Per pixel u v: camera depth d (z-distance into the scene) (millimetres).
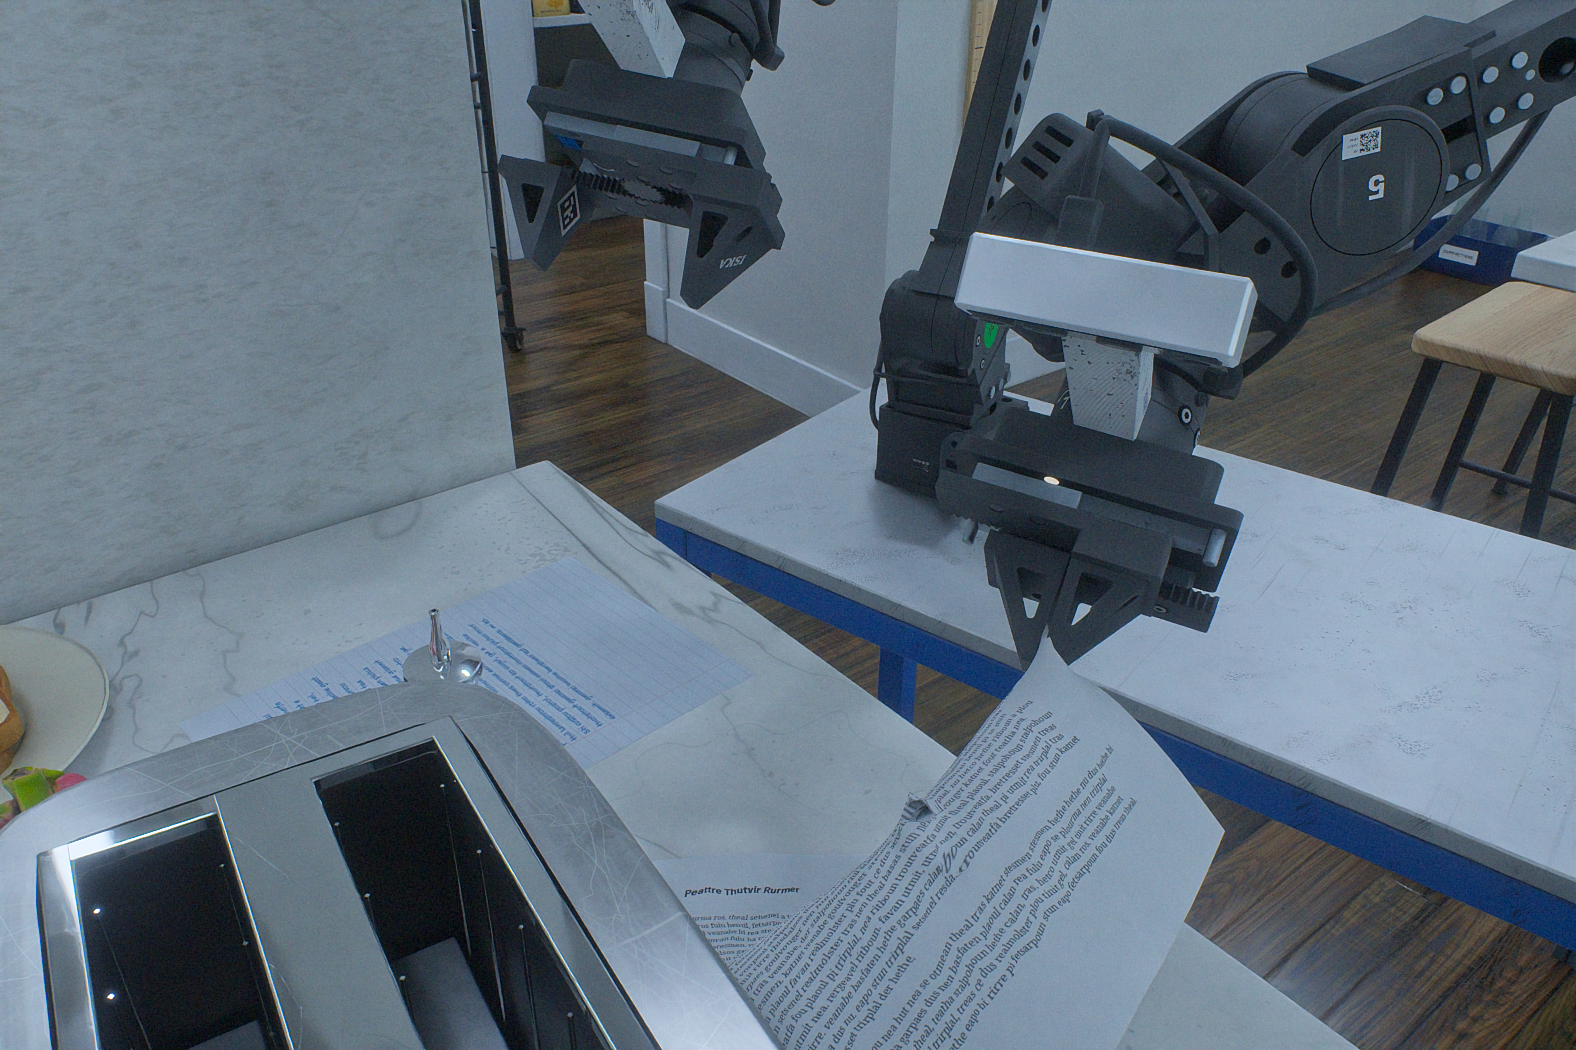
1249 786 738
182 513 761
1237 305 361
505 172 563
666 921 275
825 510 983
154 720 640
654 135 524
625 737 627
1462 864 670
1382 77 425
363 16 713
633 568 775
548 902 279
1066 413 468
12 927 273
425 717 340
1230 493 1009
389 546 800
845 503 993
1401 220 435
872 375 2972
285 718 340
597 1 492
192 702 653
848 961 375
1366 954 1646
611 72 536
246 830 299
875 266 2842
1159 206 437
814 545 934
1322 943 1662
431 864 349
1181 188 432
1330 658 803
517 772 320
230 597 745
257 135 702
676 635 709
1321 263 439
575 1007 263
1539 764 711
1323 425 3157
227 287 725
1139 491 435
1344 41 3778
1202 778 758
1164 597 465
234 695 659
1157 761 432
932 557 918
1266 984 492
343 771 320
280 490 795
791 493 1009
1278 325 454
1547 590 877
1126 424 440
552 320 3857
